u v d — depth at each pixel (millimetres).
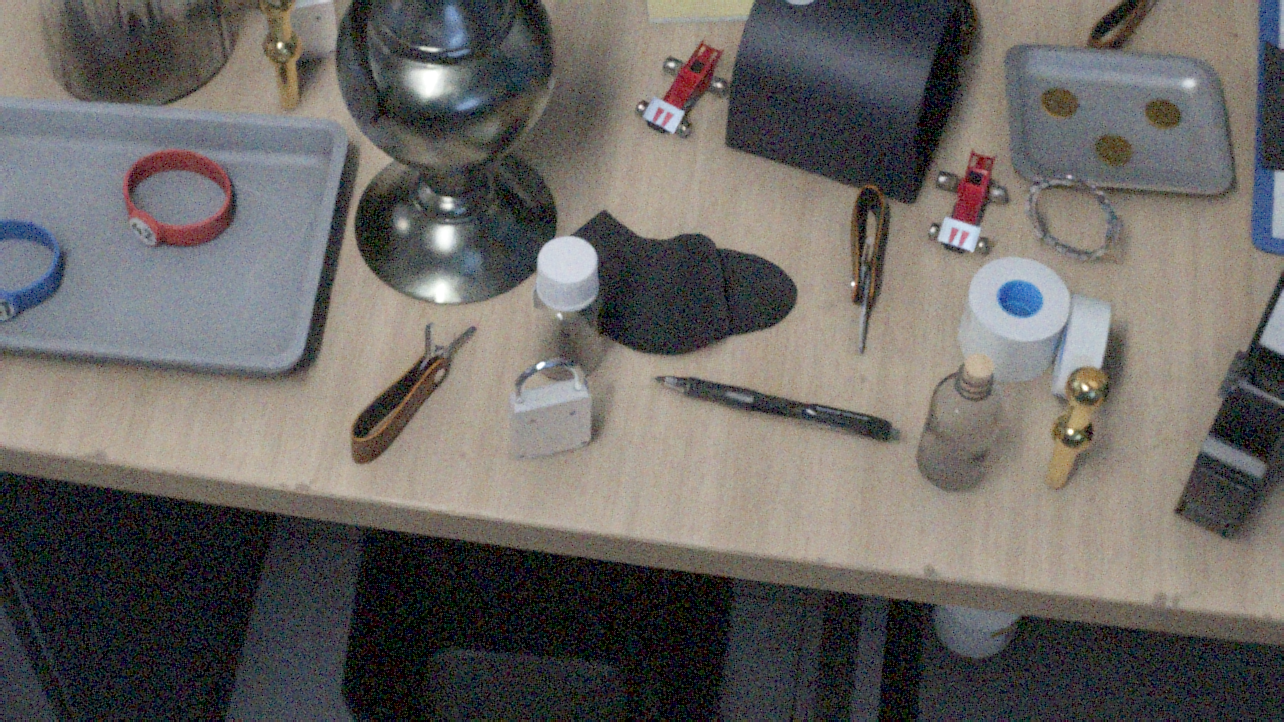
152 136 1287
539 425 1159
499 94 1111
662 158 1307
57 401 1194
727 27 1370
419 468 1179
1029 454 1197
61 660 1514
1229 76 1365
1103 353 1238
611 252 1263
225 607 2026
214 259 1249
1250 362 1108
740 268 1259
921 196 1298
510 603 2052
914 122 1232
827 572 1162
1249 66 1371
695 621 2160
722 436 1197
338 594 2162
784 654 2143
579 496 1173
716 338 1221
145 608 1734
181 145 1290
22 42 1346
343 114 1319
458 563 2002
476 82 1106
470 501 1168
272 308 1230
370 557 1836
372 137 1140
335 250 1260
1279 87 1333
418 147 1126
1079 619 1169
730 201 1290
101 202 1270
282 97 1311
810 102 1248
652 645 1824
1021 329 1194
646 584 1974
